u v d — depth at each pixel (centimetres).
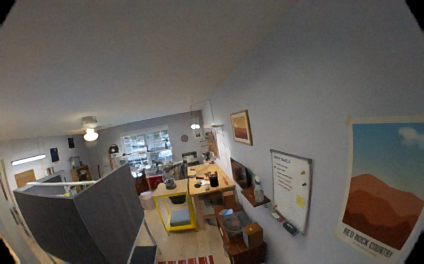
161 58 90.6
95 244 55.4
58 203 50.1
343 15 24.1
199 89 205.8
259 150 122.6
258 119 115.3
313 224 58.1
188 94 225.5
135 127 460.4
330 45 37.0
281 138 87.8
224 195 199.0
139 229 133.0
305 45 50.1
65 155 300.5
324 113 50.6
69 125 209.8
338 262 30.6
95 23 36.2
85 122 187.8
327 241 44.2
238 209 189.9
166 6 43.2
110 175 109.9
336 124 44.7
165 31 61.3
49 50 31.2
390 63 14.2
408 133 11.7
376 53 18.5
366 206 26.9
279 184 94.3
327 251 41.7
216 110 262.2
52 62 40.3
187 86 178.3
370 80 24.7
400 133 15.2
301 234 66.1
